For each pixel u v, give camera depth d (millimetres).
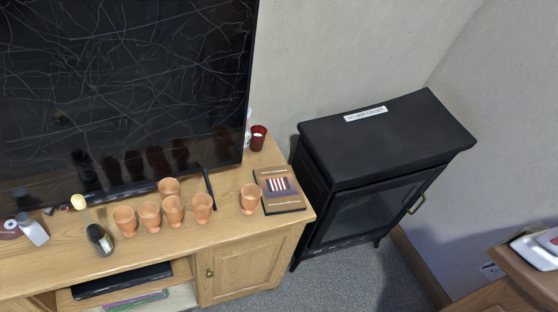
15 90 642
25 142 725
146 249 923
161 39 636
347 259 1577
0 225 949
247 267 1167
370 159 1024
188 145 864
